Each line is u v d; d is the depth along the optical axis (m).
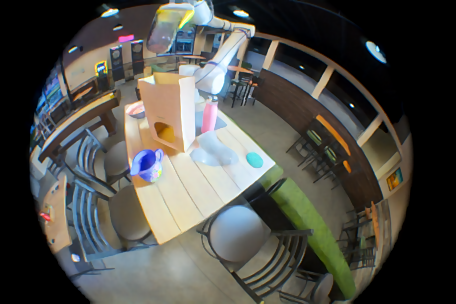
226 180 0.490
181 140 0.458
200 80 0.564
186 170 0.477
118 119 1.927
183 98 0.353
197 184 0.451
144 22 1.529
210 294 0.685
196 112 0.743
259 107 3.533
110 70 2.418
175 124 0.394
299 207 0.905
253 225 0.645
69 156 0.966
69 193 0.460
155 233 0.301
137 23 1.355
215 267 0.931
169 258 0.885
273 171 1.096
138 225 0.487
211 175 0.489
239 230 0.612
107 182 0.597
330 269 0.493
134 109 0.565
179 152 0.523
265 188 1.126
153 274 0.694
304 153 2.585
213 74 0.564
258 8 1.773
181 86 0.311
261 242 0.582
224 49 0.522
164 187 0.410
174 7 0.094
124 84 3.320
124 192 0.569
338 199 1.907
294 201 0.928
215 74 0.563
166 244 0.978
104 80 2.384
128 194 0.572
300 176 2.040
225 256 0.504
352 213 1.701
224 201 0.432
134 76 3.452
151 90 0.286
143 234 0.469
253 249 0.548
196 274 0.836
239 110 3.023
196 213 0.382
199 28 3.306
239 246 0.551
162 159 0.480
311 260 0.757
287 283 0.789
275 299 0.621
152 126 0.446
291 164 2.184
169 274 0.758
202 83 0.605
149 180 0.357
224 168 0.524
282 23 1.765
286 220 0.983
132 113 0.533
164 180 0.427
